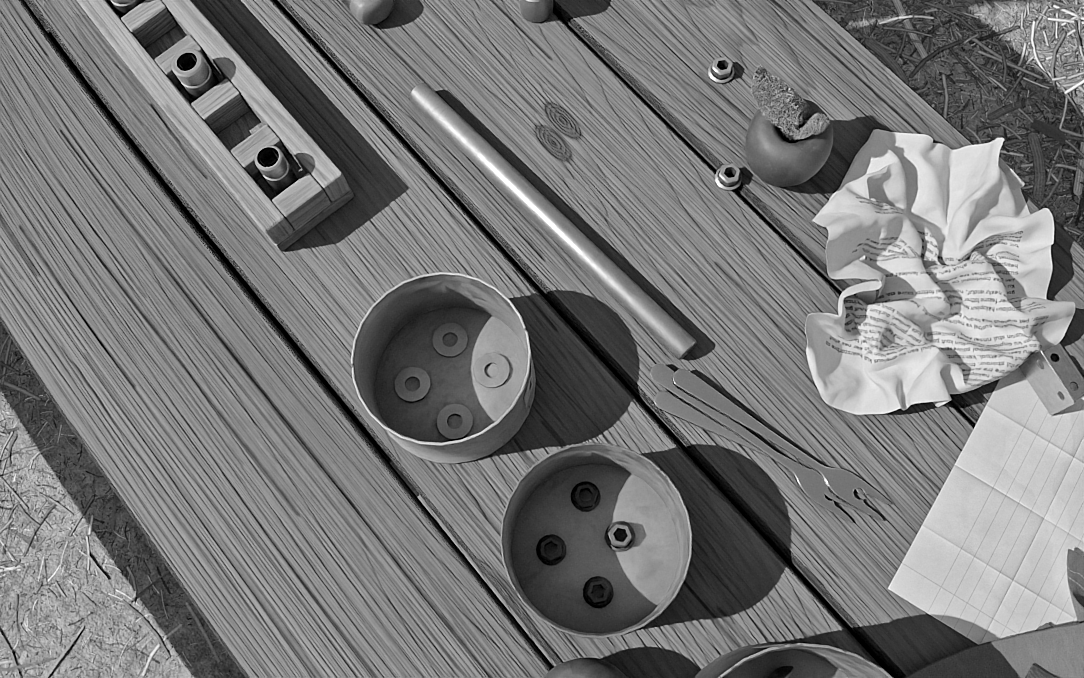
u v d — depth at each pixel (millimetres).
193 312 614
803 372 589
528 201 612
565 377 593
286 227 603
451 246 621
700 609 551
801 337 595
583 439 582
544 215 608
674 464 575
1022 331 562
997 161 590
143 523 576
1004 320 562
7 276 626
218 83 636
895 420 579
